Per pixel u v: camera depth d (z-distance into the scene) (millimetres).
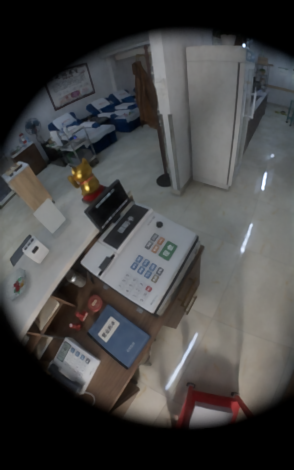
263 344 1156
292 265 1565
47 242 641
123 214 774
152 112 1509
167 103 1301
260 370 1024
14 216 2367
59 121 3078
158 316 664
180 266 706
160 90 1208
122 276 626
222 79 1178
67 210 756
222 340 1221
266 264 1605
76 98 3498
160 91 1216
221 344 1201
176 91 1300
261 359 1080
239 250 1727
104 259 632
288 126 3939
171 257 698
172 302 713
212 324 1312
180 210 2106
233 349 1165
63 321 648
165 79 1112
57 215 651
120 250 671
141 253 687
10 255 1822
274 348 1119
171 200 2222
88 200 737
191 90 1387
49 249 608
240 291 1469
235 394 873
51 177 3003
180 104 1450
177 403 913
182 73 1237
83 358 519
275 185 2317
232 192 2253
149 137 3544
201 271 1620
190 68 1197
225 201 2157
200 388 986
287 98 5107
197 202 2172
